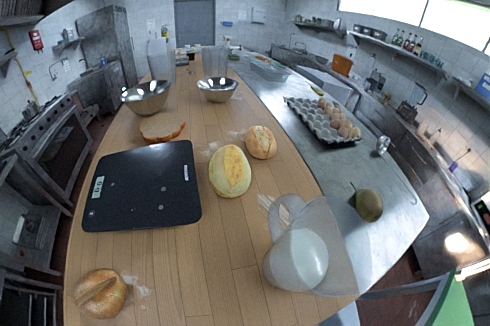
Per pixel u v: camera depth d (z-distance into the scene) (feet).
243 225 0.955
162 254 0.820
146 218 0.858
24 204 2.514
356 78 5.439
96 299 0.476
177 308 0.622
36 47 2.084
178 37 10.130
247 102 1.957
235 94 2.114
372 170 1.274
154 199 0.942
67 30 3.234
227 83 1.964
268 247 0.862
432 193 1.790
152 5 6.955
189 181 1.035
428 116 2.234
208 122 1.628
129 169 1.089
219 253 0.843
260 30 10.188
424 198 2.075
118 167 1.101
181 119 1.509
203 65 3.321
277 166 1.263
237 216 0.993
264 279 0.740
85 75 5.074
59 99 2.920
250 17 9.125
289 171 1.232
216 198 1.073
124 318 0.528
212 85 2.000
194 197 0.961
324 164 1.296
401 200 1.001
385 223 0.871
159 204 0.922
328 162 1.315
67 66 4.518
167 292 0.677
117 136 1.514
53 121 2.783
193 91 2.180
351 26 4.087
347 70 4.954
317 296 0.633
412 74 2.331
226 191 0.985
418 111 2.639
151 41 2.295
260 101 2.000
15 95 1.960
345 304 0.555
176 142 1.275
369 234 0.837
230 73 2.837
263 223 0.962
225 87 2.005
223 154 1.080
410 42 1.730
